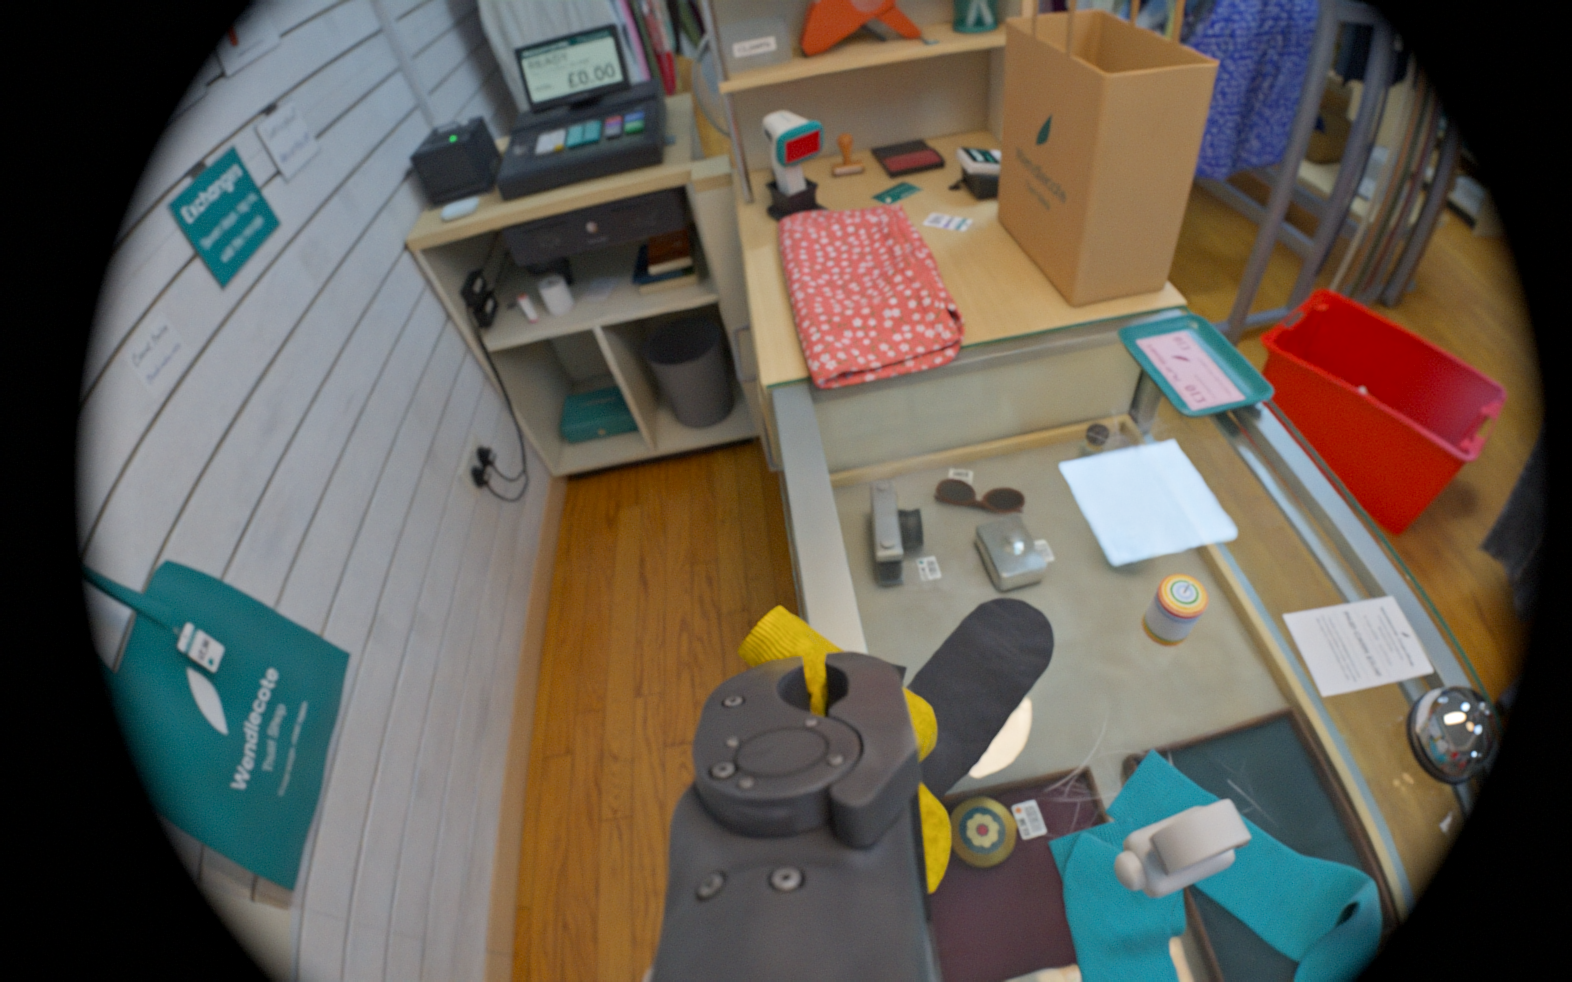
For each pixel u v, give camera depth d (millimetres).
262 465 876
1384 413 1405
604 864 1305
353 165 1204
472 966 1070
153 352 696
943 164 1176
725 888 131
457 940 1058
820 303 877
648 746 1470
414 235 1362
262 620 780
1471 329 1989
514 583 1614
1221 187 2201
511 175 1361
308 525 966
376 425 1176
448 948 1023
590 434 2017
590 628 1704
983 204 1072
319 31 1098
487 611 1456
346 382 1106
